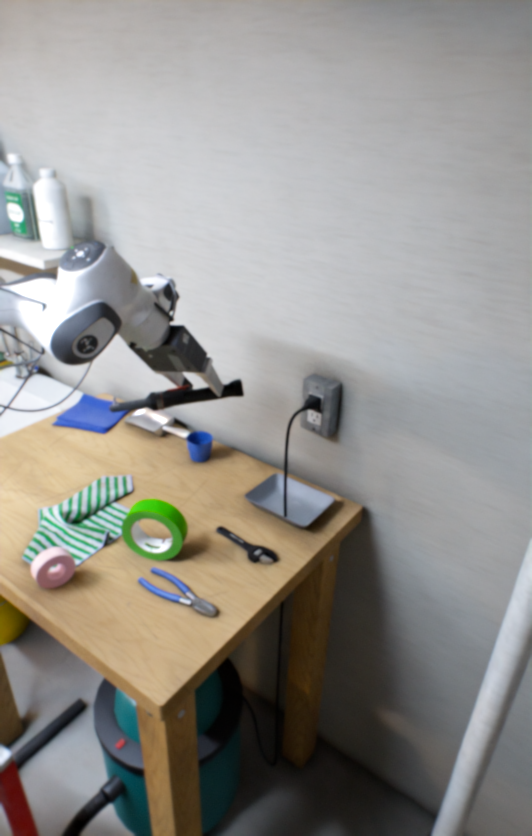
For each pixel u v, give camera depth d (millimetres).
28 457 1376
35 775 1628
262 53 1021
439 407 1087
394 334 1083
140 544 1090
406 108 916
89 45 1240
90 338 858
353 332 1133
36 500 1238
